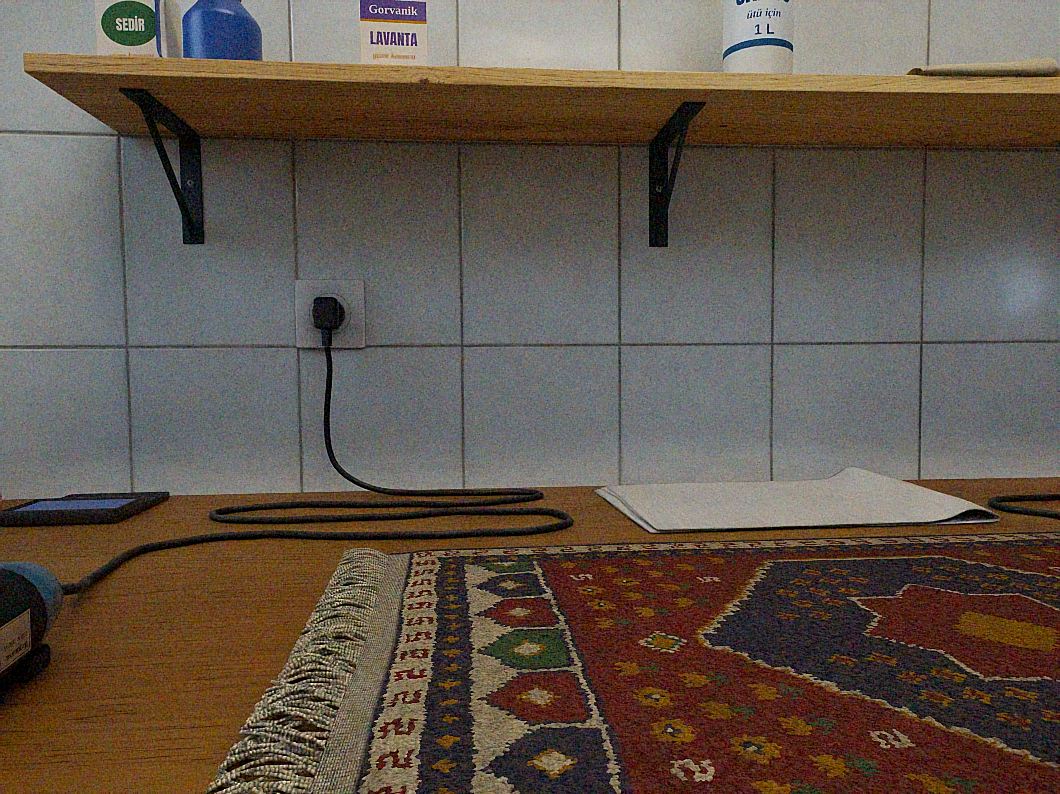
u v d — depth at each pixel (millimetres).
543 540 692
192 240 937
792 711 331
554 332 981
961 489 950
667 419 999
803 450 1016
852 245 1009
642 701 341
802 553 600
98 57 737
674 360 996
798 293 1006
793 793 269
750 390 1006
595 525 754
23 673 394
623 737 309
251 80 753
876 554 596
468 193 964
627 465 998
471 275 969
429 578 538
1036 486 969
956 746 302
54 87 774
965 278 1023
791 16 862
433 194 961
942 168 1014
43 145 920
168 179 870
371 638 430
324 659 400
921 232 1015
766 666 380
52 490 940
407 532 700
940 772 283
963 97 822
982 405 1034
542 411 985
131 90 775
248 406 954
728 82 789
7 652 358
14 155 918
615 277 985
